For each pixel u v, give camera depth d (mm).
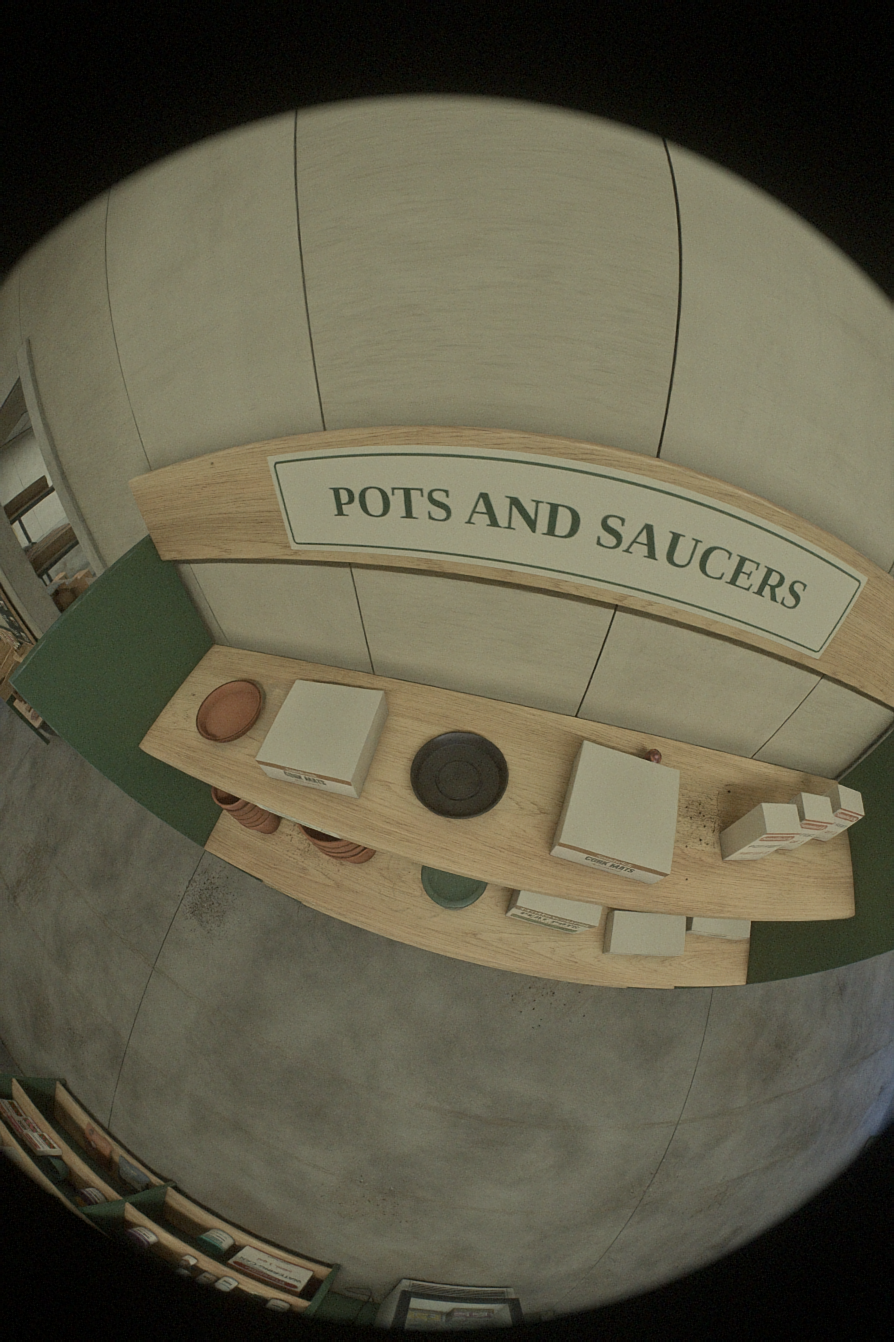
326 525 464
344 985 1391
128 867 1680
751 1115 600
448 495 389
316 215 133
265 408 370
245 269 191
